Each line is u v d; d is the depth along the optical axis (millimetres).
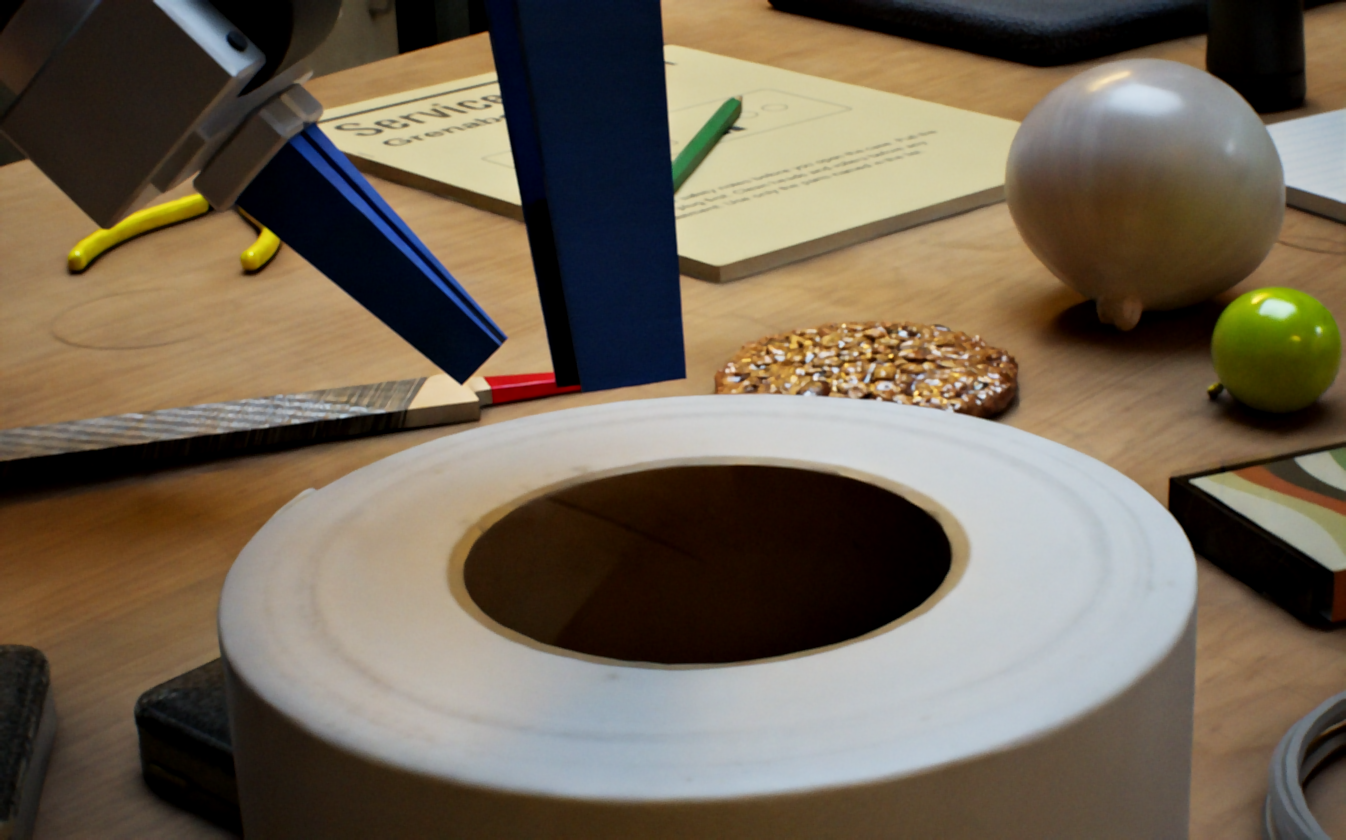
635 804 344
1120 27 1188
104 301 906
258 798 390
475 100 1130
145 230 981
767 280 893
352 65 3392
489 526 430
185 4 661
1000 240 925
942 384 762
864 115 1075
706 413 475
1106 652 375
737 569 458
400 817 359
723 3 1329
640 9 411
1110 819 372
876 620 448
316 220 700
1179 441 738
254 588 412
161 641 643
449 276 710
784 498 451
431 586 407
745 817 344
